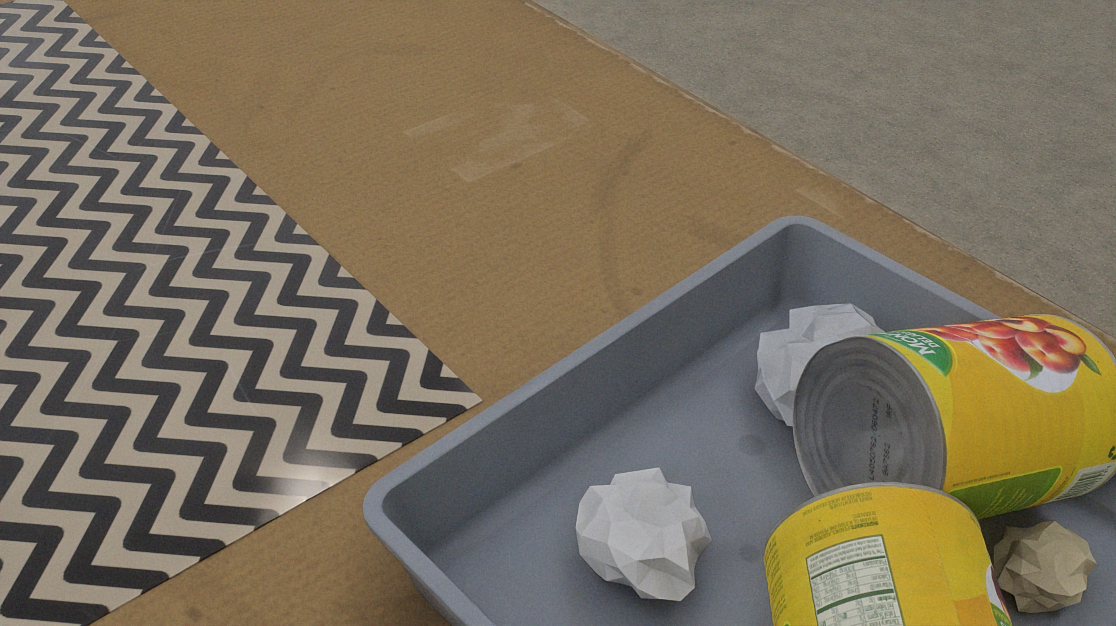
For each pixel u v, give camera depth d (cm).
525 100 69.1
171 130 66.0
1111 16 111.4
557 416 44.0
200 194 60.8
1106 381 39.7
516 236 58.2
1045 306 54.0
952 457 35.5
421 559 36.3
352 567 42.0
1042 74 102.2
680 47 106.0
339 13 78.4
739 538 42.6
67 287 54.6
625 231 58.6
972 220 84.5
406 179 62.3
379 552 42.5
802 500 44.1
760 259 50.4
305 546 42.7
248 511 43.9
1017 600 39.6
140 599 40.9
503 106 68.6
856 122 95.5
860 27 109.5
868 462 38.4
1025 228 83.7
